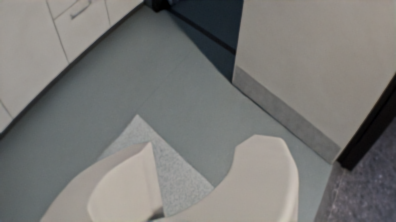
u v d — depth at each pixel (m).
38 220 1.237
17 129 1.521
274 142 0.114
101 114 1.626
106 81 1.770
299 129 1.555
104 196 0.092
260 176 0.080
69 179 1.382
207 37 2.049
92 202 0.081
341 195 1.409
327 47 1.144
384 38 0.917
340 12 1.011
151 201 0.128
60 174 1.392
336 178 1.467
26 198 1.291
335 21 1.049
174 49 1.961
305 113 1.456
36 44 1.404
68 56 1.672
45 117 1.586
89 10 1.668
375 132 1.221
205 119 1.648
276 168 0.084
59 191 1.338
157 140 0.493
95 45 1.943
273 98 1.583
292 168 0.084
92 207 0.081
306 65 1.285
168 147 0.487
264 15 1.314
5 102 1.346
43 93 1.671
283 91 1.495
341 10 1.003
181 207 0.429
